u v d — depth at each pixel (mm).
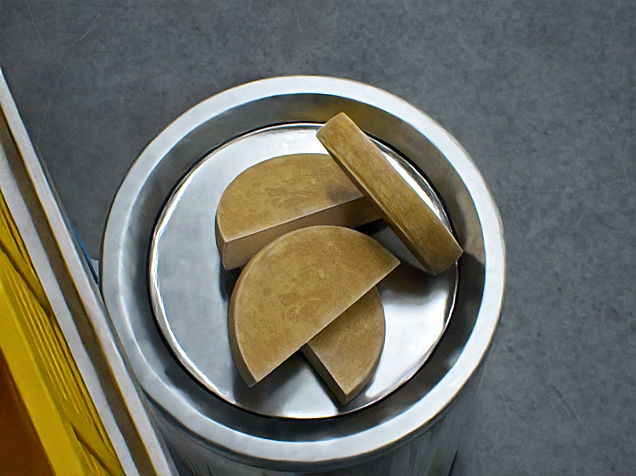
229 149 1144
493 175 1765
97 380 946
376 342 1066
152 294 1108
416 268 1113
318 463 1052
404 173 1137
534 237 1739
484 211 1108
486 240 1101
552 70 1806
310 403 1082
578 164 1767
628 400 1676
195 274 1113
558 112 1789
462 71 1808
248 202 1074
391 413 1065
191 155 1136
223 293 1108
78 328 957
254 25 1833
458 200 1117
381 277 1057
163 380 1073
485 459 1658
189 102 1801
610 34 1821
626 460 1654
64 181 1772
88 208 1761
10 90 959
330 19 1833
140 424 886
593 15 1829
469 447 1663
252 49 1822
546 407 1675
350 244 1057
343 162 1028
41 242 976
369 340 1066
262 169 1100
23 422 926
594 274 1724
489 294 1088
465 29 1826
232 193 1081
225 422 1064
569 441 1662
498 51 1816
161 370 1078
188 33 1831
